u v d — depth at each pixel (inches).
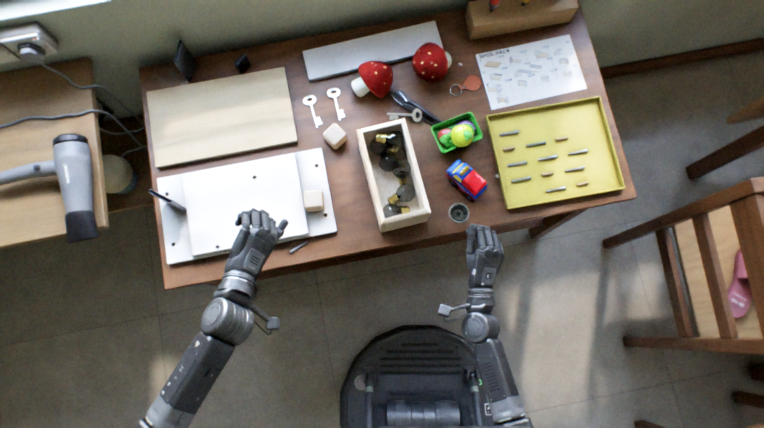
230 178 55.13
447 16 59.93
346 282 83.41
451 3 60.19
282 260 54.79
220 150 56.36
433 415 66.06
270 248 41.86
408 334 72.23
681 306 65.75
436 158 56.81
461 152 56.93
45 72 56.19
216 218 54.34
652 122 88.28
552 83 58.37
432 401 68.18
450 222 55.50
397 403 67.33
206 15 53.81
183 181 55.07
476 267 49.69
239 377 80.75
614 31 74.60
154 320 82.36
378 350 71.84
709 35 82.07
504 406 46.67
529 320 82.27
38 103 55.54
